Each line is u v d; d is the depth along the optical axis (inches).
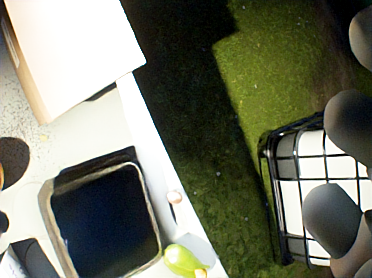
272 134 79.97
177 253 23.02
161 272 24.02
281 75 94.95
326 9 140.59
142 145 23.74
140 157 23.52
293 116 98.87
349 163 63.57
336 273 3.90
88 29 15.88
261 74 86.07
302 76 107.03
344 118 3.89
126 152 22.58
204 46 69.00
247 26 82.89
